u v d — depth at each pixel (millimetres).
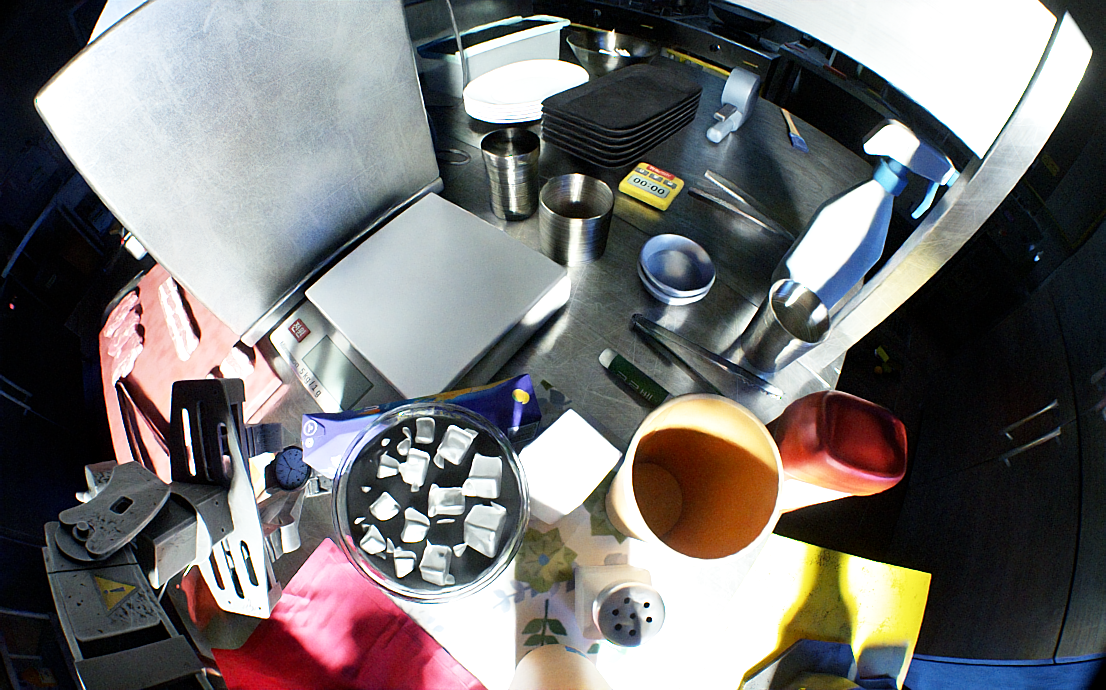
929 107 110
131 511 83
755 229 431
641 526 159
